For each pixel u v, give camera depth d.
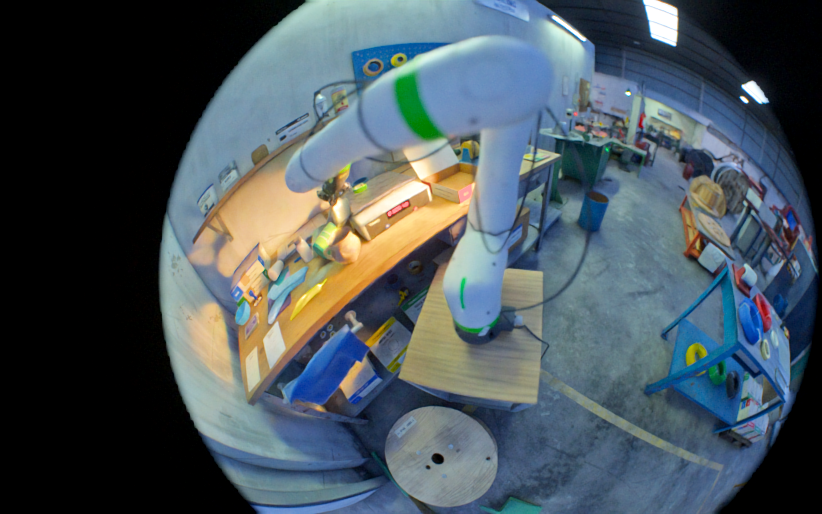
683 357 0.836
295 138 0.419
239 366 0.372
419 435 0.679
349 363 0.530
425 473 0.563
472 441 0.670
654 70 3.952
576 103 2.219
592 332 1.287
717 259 1.288
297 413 0.530
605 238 1.897
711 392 0.618
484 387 0.503
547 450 0.839
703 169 3.587
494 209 0.460
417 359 0.555
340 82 0.148
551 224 1.903
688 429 0.670
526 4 0.623
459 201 0.745
